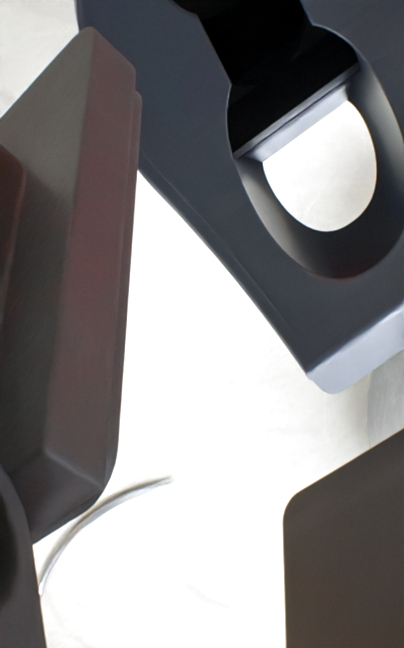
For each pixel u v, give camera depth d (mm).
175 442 252
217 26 189
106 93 79
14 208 77
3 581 55
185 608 287
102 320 66
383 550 112
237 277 144
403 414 229
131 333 232
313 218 224
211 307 232
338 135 214
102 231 70
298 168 217
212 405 247
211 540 273
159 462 254
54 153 77
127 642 291
